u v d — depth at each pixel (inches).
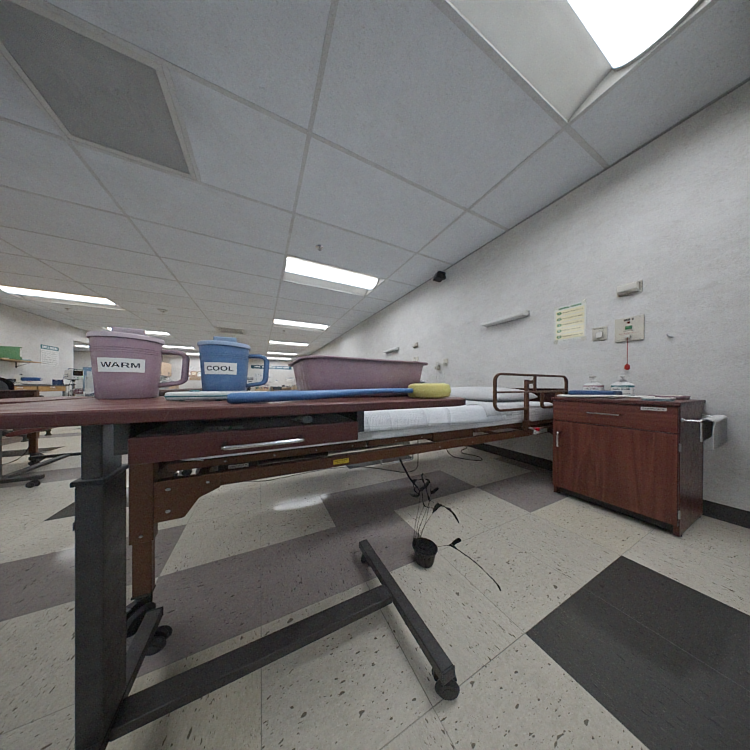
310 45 34.78
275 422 21.10
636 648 20.78
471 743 15.23
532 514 42.47
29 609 24.28
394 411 36.54
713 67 37.07
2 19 33.13
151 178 57.14
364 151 50.46
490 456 77.51
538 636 21.76
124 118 44.39
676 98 41.07
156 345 18.23
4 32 34.15
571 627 22.57
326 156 51.59
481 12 32.18
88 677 13.24
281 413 12.10
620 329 52.07
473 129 46.10
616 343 52.97
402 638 21.56
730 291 40.13
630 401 39.74
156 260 94.58
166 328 207.07
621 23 32.91
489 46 34.78
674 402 35.53
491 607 24.60
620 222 52.42
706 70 37.42
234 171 55.22
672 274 45.79
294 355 391.60
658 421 37.11
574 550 33.17
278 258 92.90
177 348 321.15
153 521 23.11
